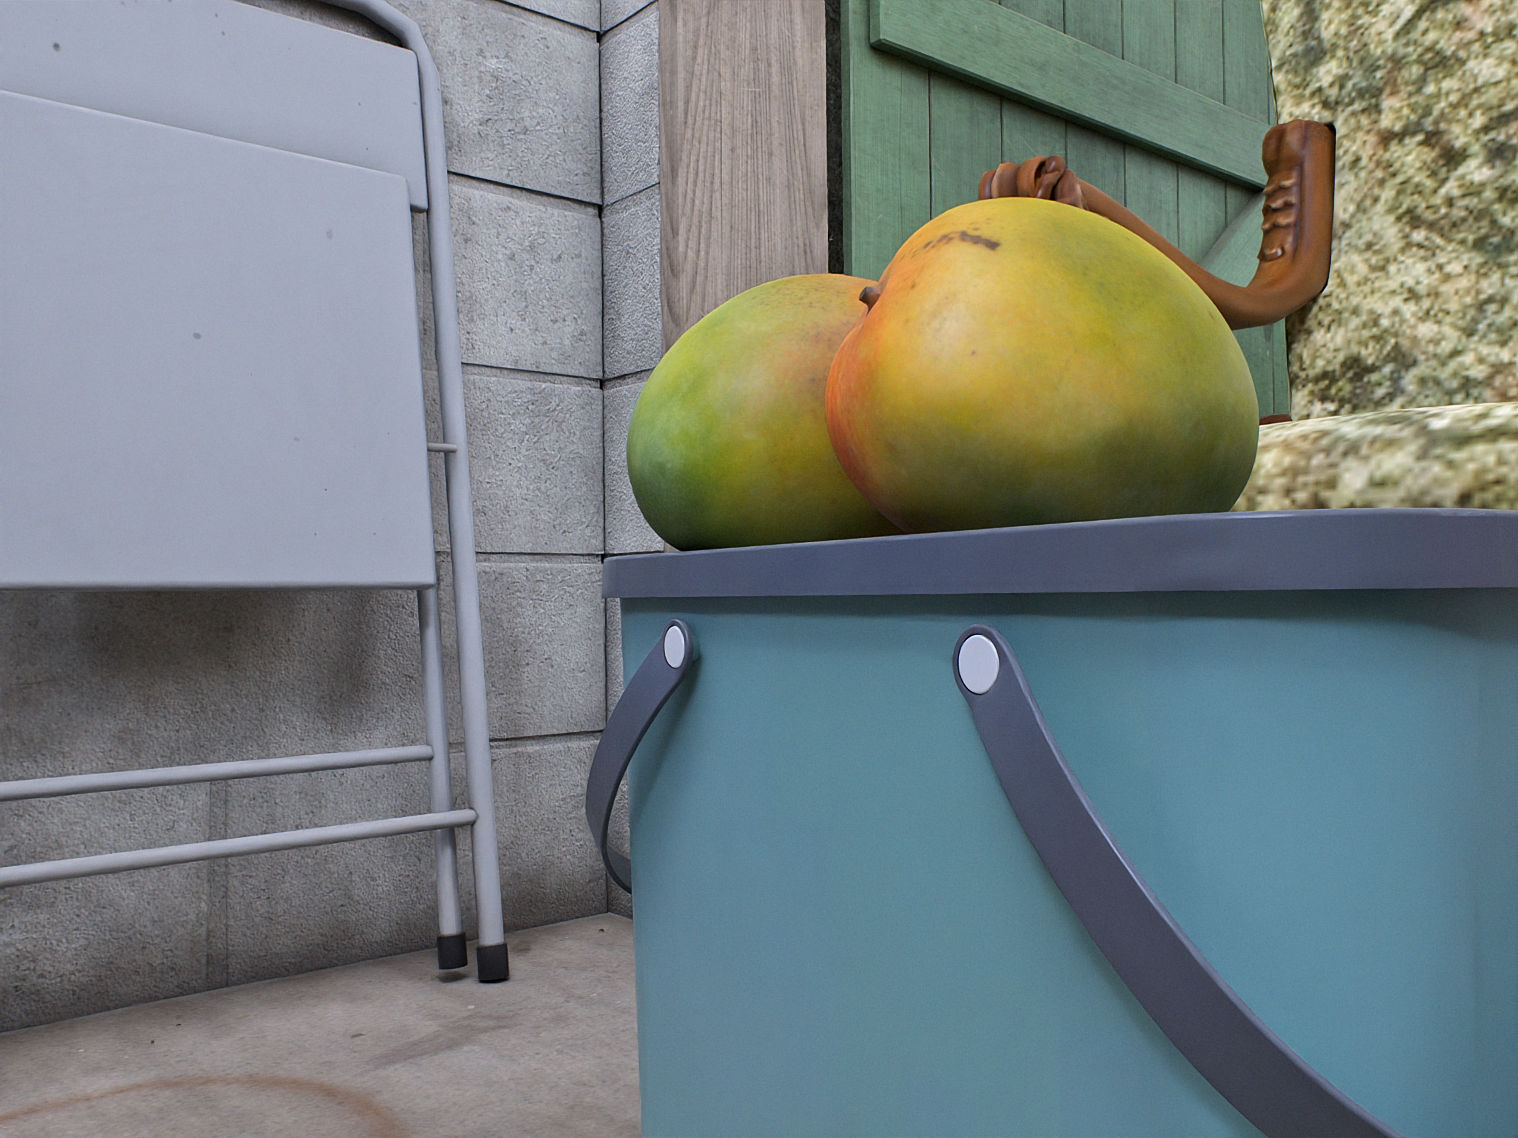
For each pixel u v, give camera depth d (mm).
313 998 1066
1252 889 296
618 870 591
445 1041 958
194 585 977
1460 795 294
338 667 1169
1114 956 303
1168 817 309
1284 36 1549
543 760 1305
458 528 1150
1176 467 407
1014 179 1173
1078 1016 336
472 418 1262
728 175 1295
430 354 1237
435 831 1120
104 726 1043
